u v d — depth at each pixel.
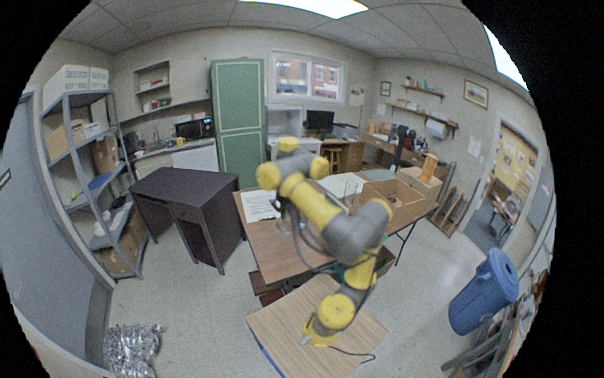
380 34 1.202
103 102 1.118
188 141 1.887
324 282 0.653
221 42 1.558
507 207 1.178
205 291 1.333
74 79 0.317
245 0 0.793
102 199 1.301
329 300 0.390
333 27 1.399
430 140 2.002
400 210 0.771
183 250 1.698
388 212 0.337
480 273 0.656
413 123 2.209
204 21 1.124
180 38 1.291
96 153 1.034
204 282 1.406
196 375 0.742
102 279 1.038
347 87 2.557
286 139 0.473
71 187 0.767
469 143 1.296
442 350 0.640
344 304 0.377
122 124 1.652
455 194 1.754
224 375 0.779
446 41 0.498
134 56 1.139
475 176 1.340
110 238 0.981
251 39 1.656
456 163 1.640
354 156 2.750
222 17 1.122
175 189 1.217
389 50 1.644
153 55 1.284
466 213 1.605
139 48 1.096
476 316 0.522
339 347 0.433
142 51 1.154
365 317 0.511
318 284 0.647
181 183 1.296
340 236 0.282
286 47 1.870
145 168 1.702
